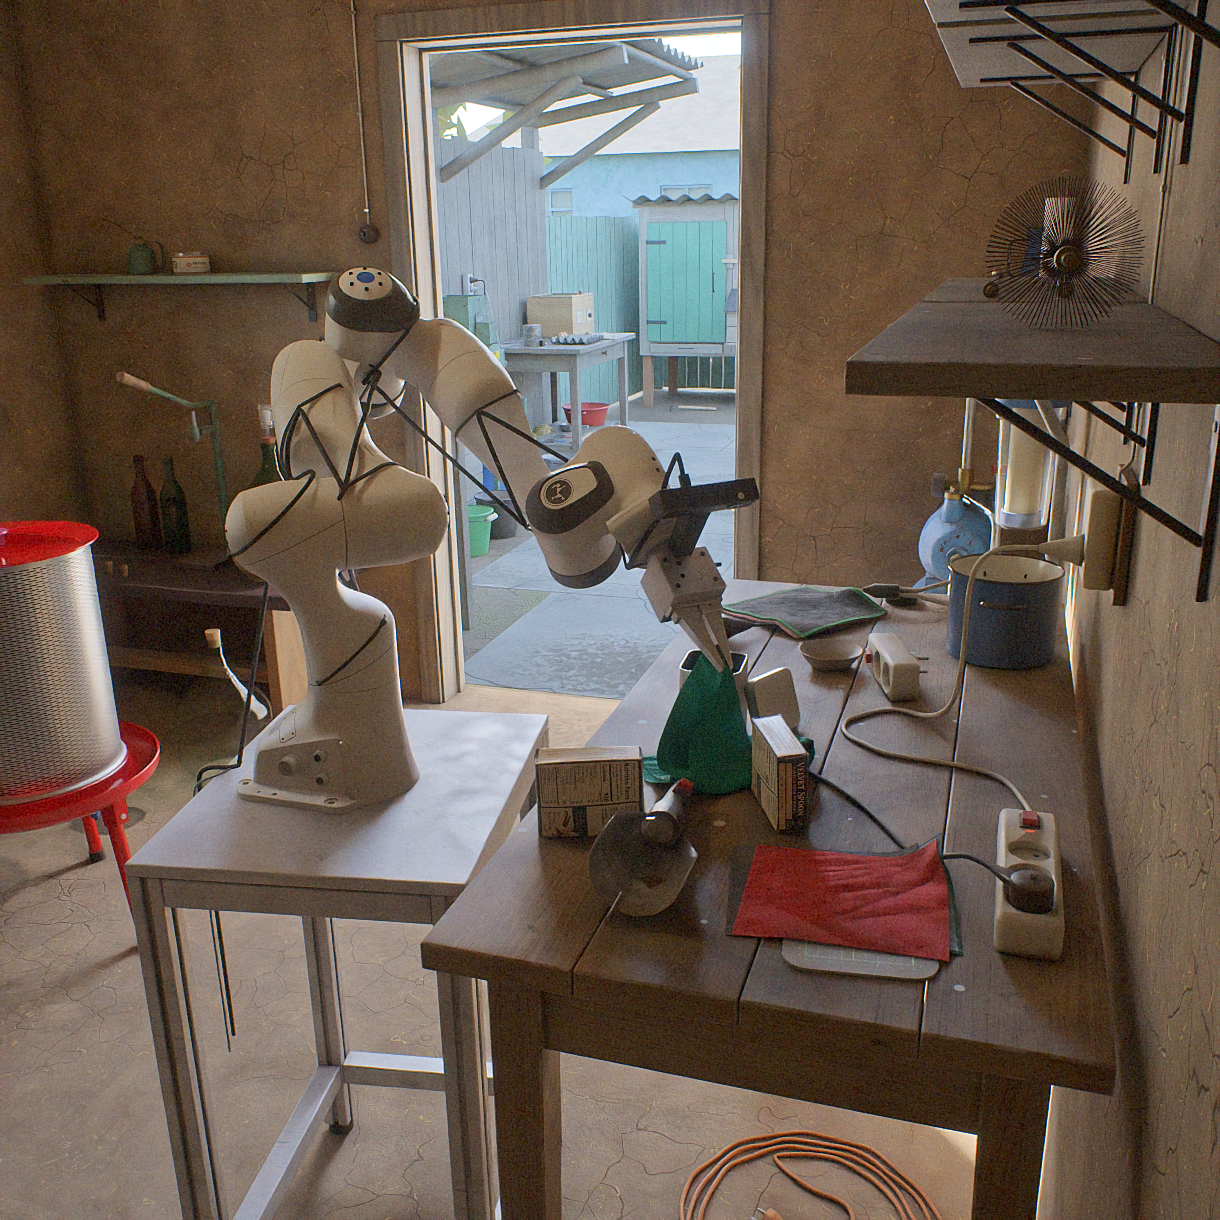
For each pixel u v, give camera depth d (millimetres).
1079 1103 1326
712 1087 2036
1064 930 1060
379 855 1324
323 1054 1894
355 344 1543
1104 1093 897
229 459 3703
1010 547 1363
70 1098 2035
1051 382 723
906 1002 966
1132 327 957
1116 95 2050
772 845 1213
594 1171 1859
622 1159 1882
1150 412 1158
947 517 2601
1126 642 1254
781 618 1863
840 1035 953
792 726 1491
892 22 2775
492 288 6984
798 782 1220
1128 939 1058
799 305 3032
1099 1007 955
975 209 2839
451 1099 1353
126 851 2421
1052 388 724
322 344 1535
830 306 3010
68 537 2323
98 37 3415
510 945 1054
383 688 1434
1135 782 1098
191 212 3490
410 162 3238
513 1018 1117
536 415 7797
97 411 3805
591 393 9253
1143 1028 935
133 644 4045
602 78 6927
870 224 2922
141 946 1347
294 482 1369
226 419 3664
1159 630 1026
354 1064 1900
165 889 1321
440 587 3625
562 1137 1930
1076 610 1997
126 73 3421
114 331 3695
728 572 5061
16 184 3549
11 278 3561
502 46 3157
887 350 813
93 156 3534
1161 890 903
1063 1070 901
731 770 1345
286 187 3374
